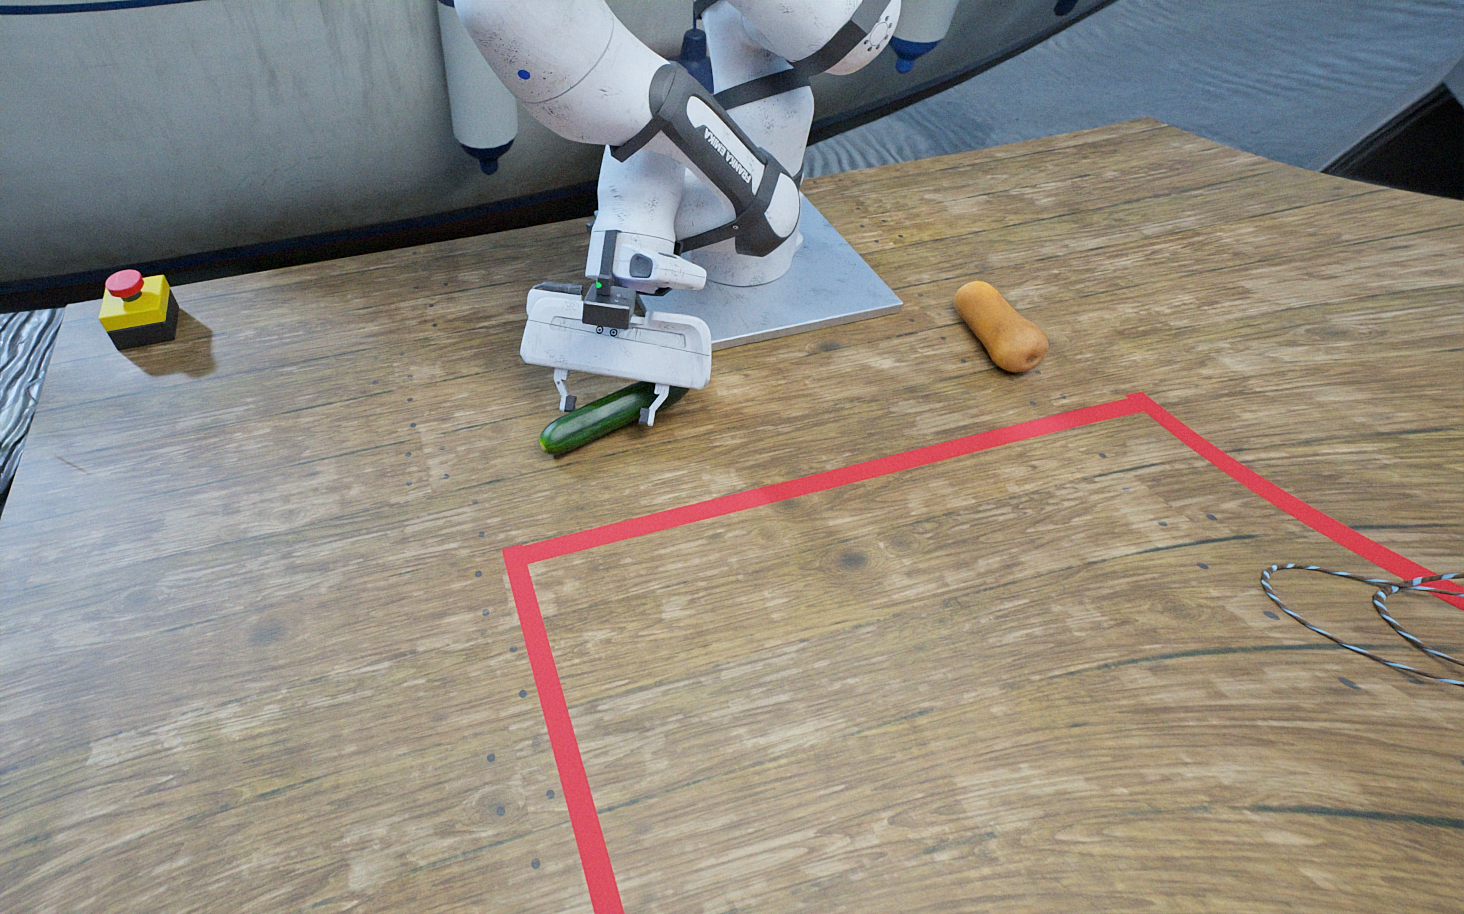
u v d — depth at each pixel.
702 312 0.932
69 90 1.495
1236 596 0.683
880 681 0.627
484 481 0.779
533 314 0.801
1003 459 0.785
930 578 0.692
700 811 0.563
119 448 0.822
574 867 0.540
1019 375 0.869
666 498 0.760
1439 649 0.669
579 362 0.792
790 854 0.543
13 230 1.760
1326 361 0.876
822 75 2.176
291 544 0.733
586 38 0.614
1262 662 0.648
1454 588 0.703
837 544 0.719
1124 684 0.627
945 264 1.016
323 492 0.775
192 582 0.706
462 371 0.893
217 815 0.570
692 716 0.611
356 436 0.826
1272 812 0.582
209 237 1.978
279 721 0.616
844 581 0.692
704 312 0.932
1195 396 0.842
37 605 0.694
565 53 0.612
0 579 0.715
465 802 0.571
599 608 0.678
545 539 0.729
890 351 0.901
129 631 0.674
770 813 0.561
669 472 0.782
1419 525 0.741
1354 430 0.811
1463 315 0.919
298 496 0.772
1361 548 0.721
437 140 1.847
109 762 0.599
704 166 0.706
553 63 0.616
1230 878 0.556
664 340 0.778
